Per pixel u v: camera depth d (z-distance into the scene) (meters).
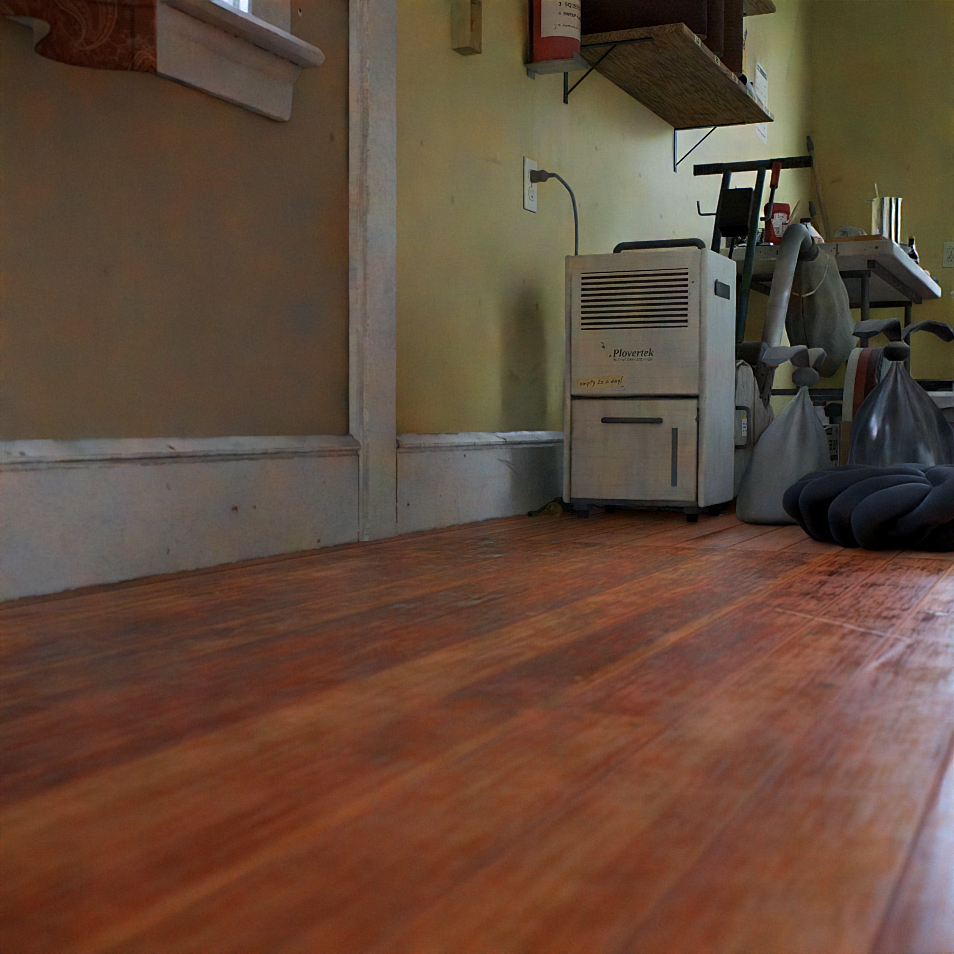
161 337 1.764
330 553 2.030
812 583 1.680
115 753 0.814
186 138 1.804
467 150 2.632
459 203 2.603
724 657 1.152
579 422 2.745
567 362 2.754
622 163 3.524
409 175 2.406
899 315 5.844
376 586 1.633
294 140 2.052
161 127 1.755
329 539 2.132
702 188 4.276
